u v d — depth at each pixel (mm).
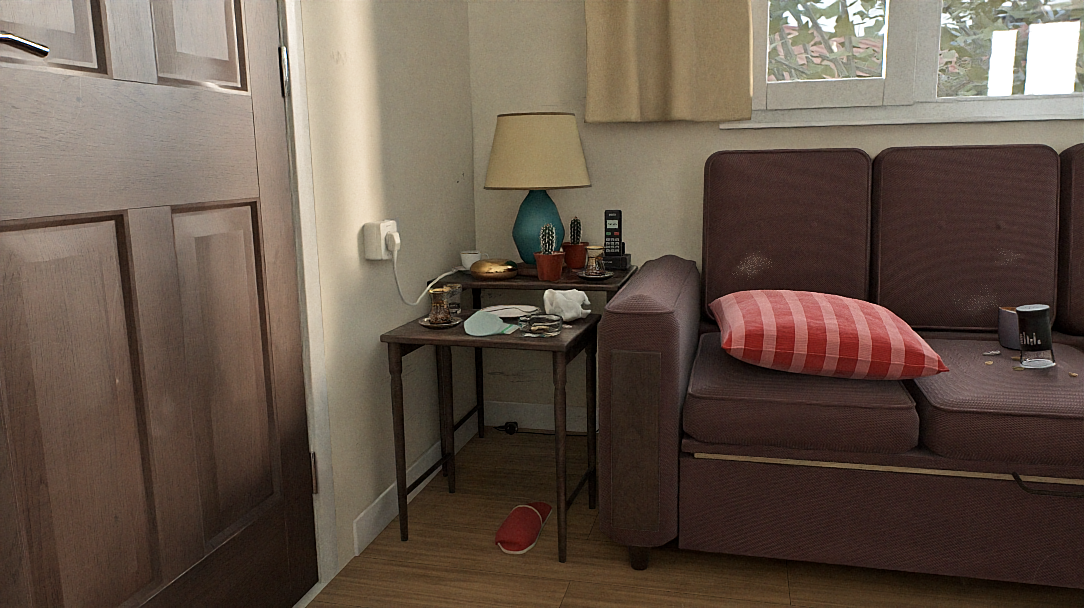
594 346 1971
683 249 2449
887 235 2158
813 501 1601
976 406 1495
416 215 2131
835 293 2177
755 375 1667
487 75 2504
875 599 1612
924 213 2113
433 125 2232
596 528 1944
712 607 1596
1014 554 1524
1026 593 1623
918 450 1560
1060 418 1449
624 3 2208
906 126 2238
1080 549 1494
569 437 2578
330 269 1694
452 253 2403
